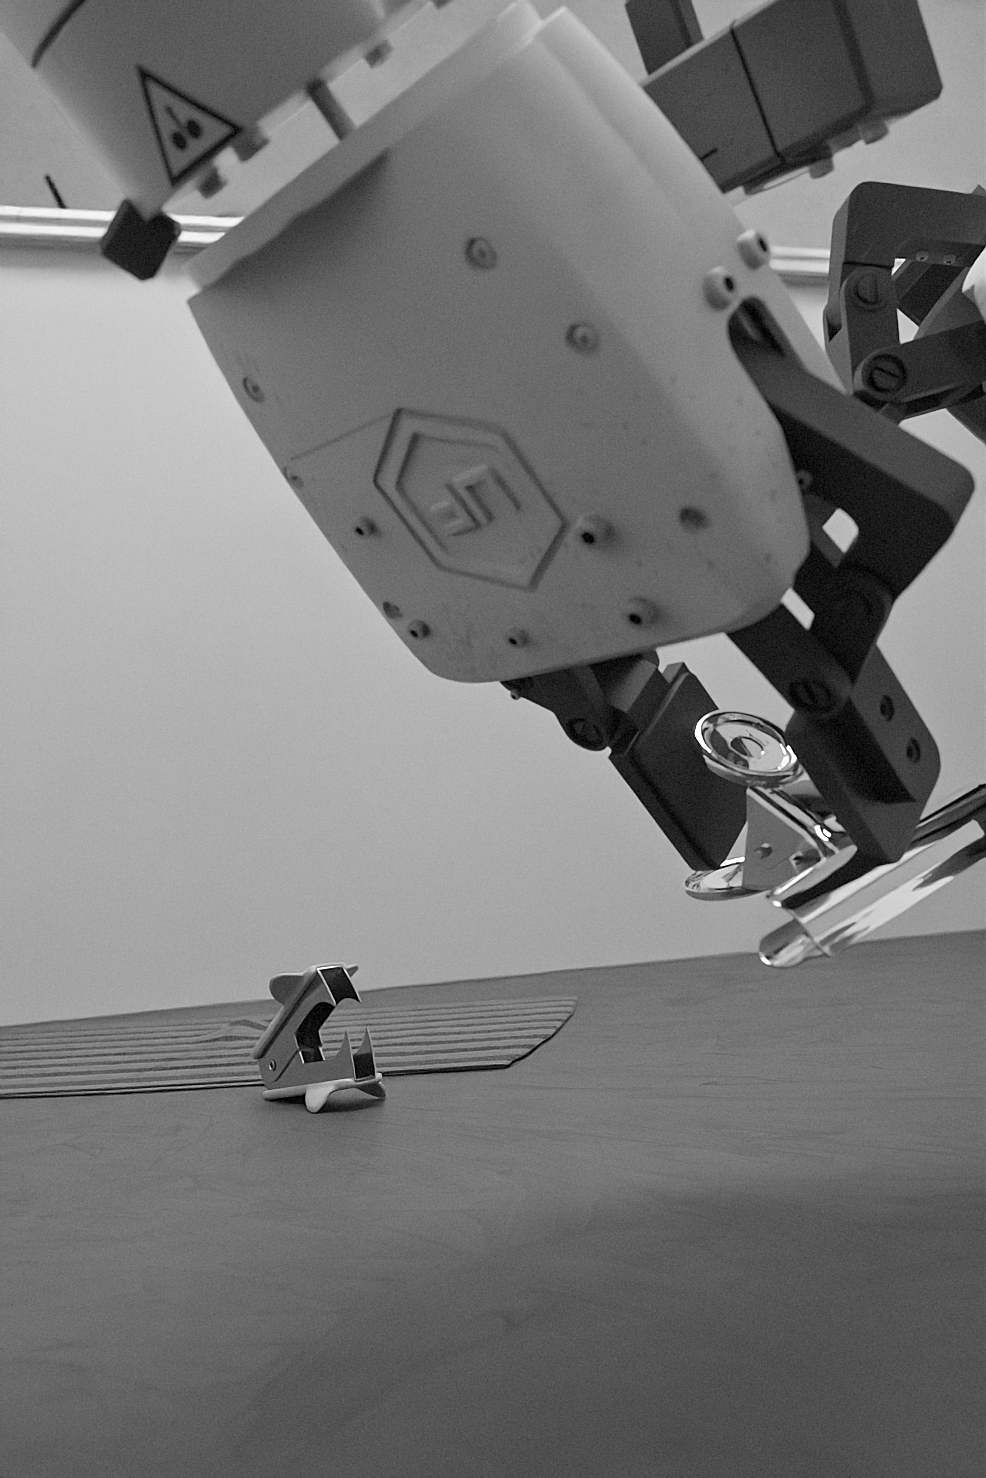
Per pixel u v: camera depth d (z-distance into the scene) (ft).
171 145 0.660
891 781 0.864
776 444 0.709
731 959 3.087
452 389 0.724
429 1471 0.562
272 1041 1.575
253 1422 0.628
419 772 3.088
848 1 0.740
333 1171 1.158
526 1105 1.406
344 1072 1.468
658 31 0.855
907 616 3.469
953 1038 1.639
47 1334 0.779
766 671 0.824
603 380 0.674
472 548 0.815
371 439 0.787
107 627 2.948
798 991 2.301
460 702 3.133
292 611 3.058
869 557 0.751
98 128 0.683
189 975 2.903
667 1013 2.128
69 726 2.902
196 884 2.930
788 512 0.712
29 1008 2.812
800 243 7.186
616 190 0.657
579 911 3.146
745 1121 1.235
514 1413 0.615
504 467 0.750
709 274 0.687
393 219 0.670
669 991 2.470
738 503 0.693
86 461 2.980
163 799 2.934
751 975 2.659
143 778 2.928
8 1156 1.343
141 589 2.977
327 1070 1.493
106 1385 0.690
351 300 0.718
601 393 0.679
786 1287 0.762
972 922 3.409
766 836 0.945
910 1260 0.793
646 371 0.664
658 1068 1.583
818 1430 0.573
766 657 0.816
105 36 0.634
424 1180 1.097
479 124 0.630
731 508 0.694
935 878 0.892
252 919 2.951
